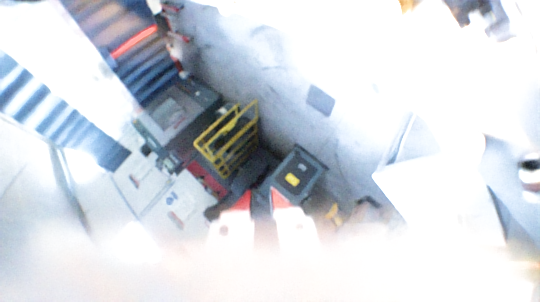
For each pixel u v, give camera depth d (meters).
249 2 0.293
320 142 2.079
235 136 2.490
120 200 3.049
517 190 0.160
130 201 3.055
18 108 1.149
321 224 3.032
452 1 0.087
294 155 2.453
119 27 1.676
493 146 0.166
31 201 1.872
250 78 2.037
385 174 0.598
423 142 1.074
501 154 0.161
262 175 2.708
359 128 1.482
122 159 3.231
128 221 2.918
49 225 1.975
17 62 0.920
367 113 1.300
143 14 1.798
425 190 0.491
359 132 1.517
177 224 2.958
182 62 2.967
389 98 1.059
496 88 0.125
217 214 2.883
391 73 0.233
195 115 2.738
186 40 2.018
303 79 1.511
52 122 1.605
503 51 0.098
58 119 1.664
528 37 0.057
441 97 0.195
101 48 1.651
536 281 0.530
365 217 1.928
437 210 0.449
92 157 2.552
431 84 0.195
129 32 1.823
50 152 3.175
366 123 1.382
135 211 2.994
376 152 1.531
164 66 2.730
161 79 2.886
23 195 1.764
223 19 1.485
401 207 0.652
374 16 0.156
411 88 0.225
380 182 0.651
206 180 3.255
